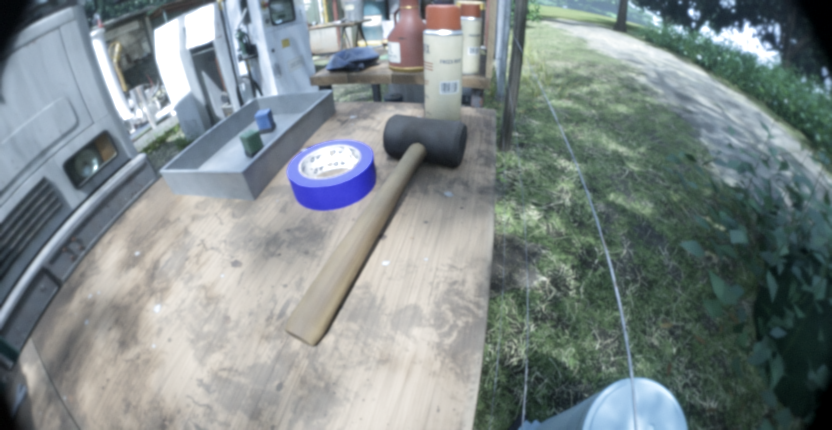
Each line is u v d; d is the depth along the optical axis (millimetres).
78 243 790
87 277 258
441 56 410
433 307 242
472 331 224
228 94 2167
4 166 373
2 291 372
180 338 212
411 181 375
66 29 487
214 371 193
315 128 501
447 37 388
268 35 1837
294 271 274
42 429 90
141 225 338
